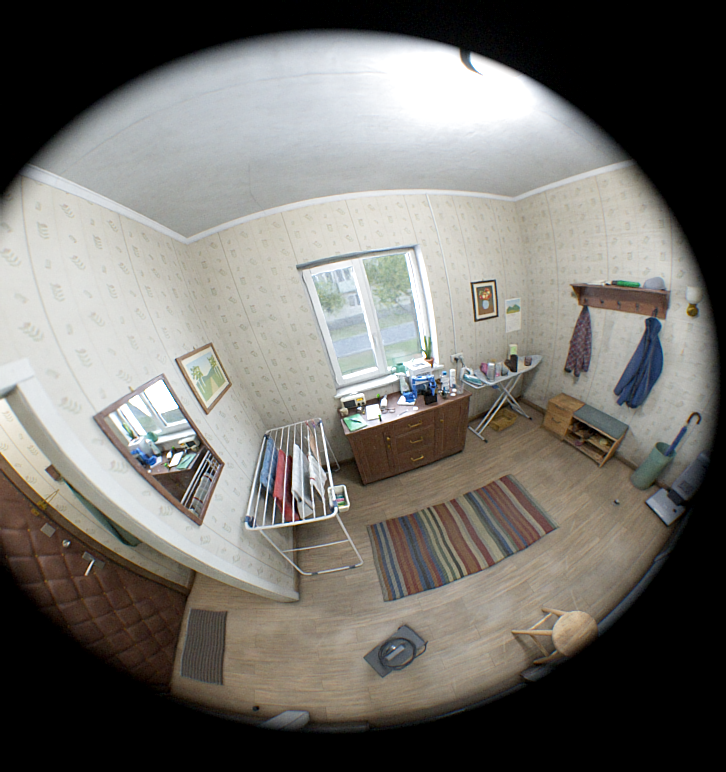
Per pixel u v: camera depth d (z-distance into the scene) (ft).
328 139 1.950
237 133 1.423
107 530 2.592
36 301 0.876
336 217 4.432
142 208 2.136
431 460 6.419
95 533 2.288
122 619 1.453
